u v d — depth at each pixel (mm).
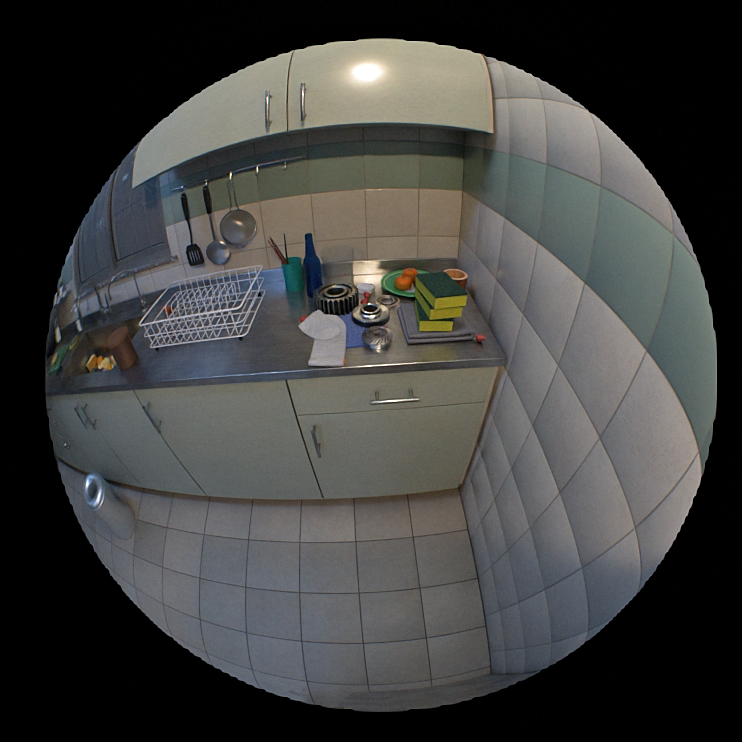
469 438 1152
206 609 974
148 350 969
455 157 1003
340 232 1191
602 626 268
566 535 568
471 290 1177
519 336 822
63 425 982
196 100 453
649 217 272
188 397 916
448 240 1243
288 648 899
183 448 1090
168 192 937
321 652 902
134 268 1134
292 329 1014
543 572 638
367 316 1006
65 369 935
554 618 511
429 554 1266
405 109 635
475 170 928
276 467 1187
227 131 608
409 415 1038
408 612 1063
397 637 972
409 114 647
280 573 1186
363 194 1095
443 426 1091
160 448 1088
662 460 307
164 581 1024
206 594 1040
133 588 875
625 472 403
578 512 536
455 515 1403
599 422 492
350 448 1131
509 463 922
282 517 1400
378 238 1222
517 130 576
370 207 1132
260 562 1217
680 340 270
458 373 936
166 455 1120
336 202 1107
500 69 443
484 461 1146
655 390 338
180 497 1425
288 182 1029
